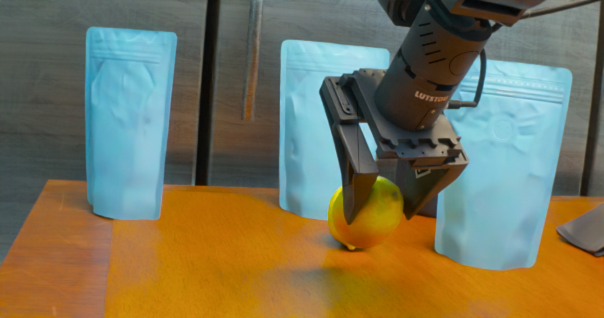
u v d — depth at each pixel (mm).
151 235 770
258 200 983
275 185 1226
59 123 1130
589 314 623
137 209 822
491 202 741
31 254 666
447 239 781
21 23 1088
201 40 1158
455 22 512
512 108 736
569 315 619
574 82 1317
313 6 1187
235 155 1203
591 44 1312
